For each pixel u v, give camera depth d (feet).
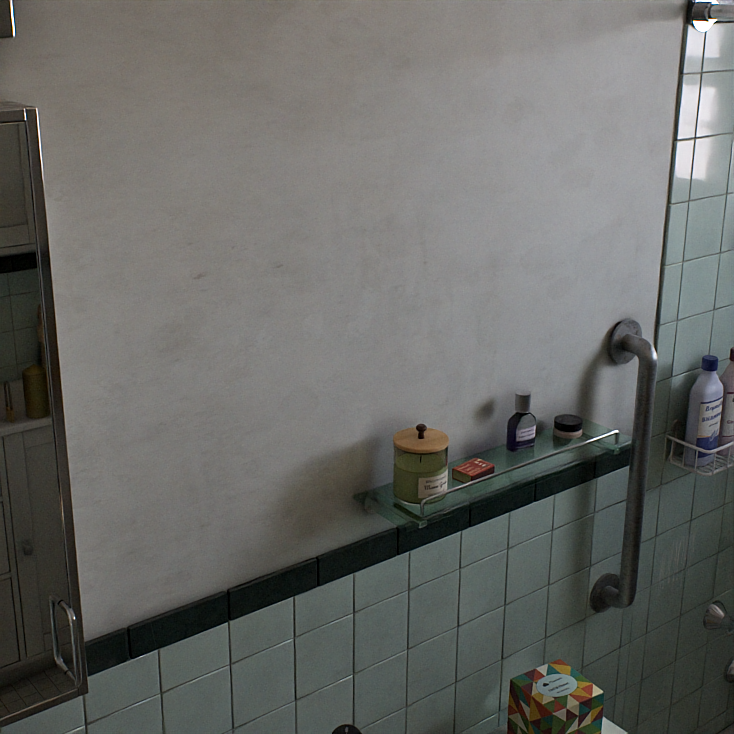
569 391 6.225
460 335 5.580
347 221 4.955
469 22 5.091
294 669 5.453
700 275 6.673
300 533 5.264
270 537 5.156
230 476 4.922
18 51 3.877
